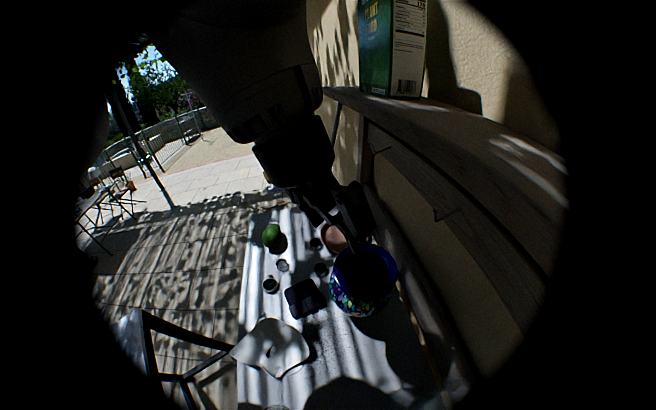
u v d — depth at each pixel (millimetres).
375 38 194
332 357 327
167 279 1324
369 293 266
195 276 1375
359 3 193
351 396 255
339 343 352
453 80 204
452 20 153
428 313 322
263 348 341
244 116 106
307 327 388
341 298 300
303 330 382
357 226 155
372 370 295
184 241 1712
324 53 941
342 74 721
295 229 653
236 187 2497
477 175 72
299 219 692
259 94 97
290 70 97
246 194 2335
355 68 563
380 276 392
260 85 94
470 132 107
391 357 311
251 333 360
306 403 247
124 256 1502
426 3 131
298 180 152
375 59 215
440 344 270
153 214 2146
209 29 59
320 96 128
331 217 180
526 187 51
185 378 637
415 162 323
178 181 2900
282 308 429
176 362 780
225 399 655
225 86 90
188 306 1143
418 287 365
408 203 433
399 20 148
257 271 521
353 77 606
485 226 180
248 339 348
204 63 78
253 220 703
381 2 146
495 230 164
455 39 166
